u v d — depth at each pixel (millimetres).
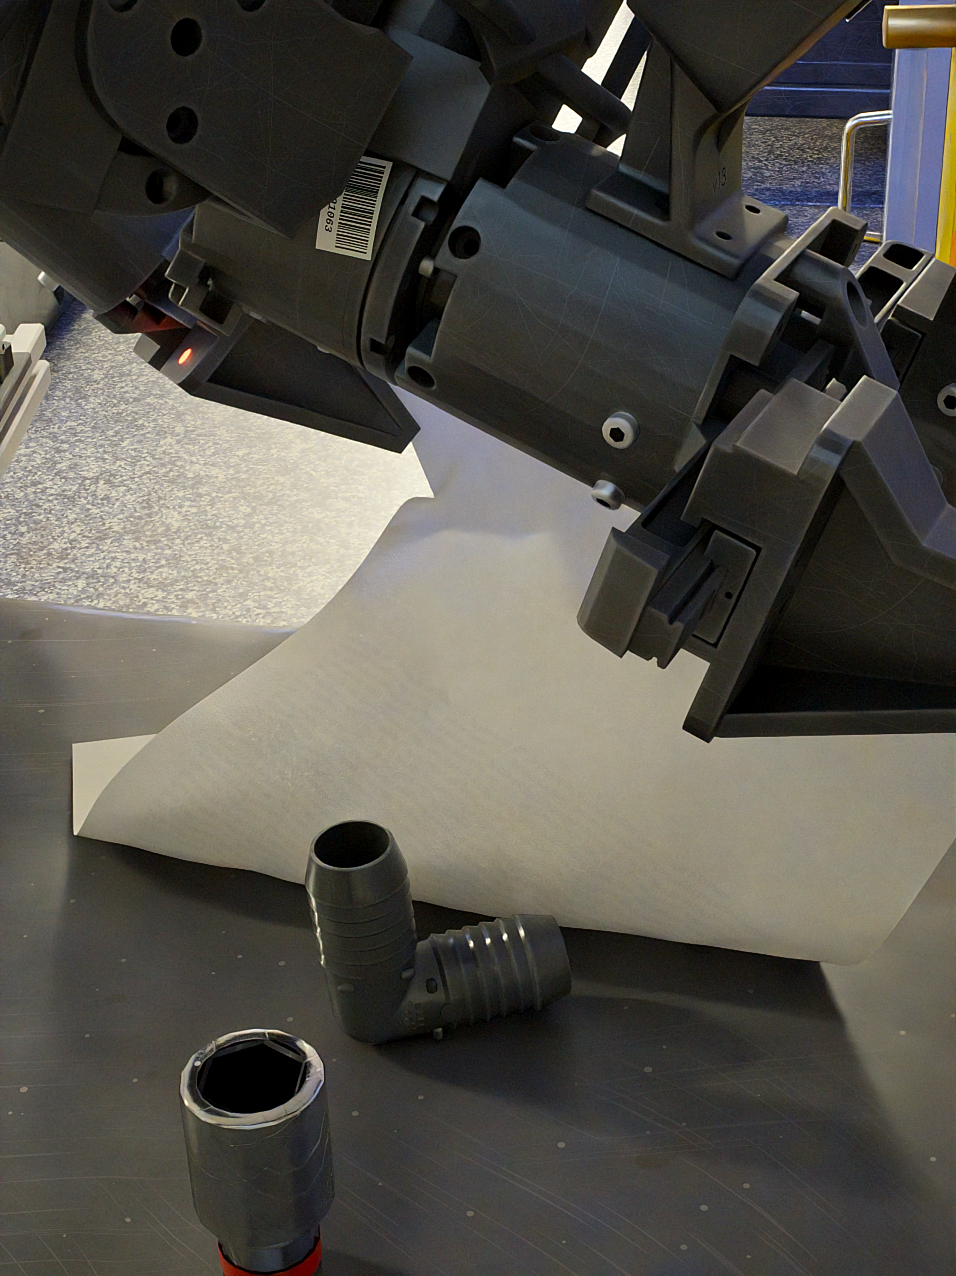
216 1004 603
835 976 605
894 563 335
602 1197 533
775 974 607
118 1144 554
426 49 373
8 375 907
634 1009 596
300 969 615
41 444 2185
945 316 405
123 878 655
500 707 626
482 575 655
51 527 2021
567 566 638
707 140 363
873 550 351
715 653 341
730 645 339
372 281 381
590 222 371
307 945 625
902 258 454
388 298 380
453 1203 532
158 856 666
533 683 627
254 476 2105
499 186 374
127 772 639
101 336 2437
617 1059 578
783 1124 554
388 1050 583
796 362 381
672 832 592
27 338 959
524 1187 537
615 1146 549
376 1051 583
